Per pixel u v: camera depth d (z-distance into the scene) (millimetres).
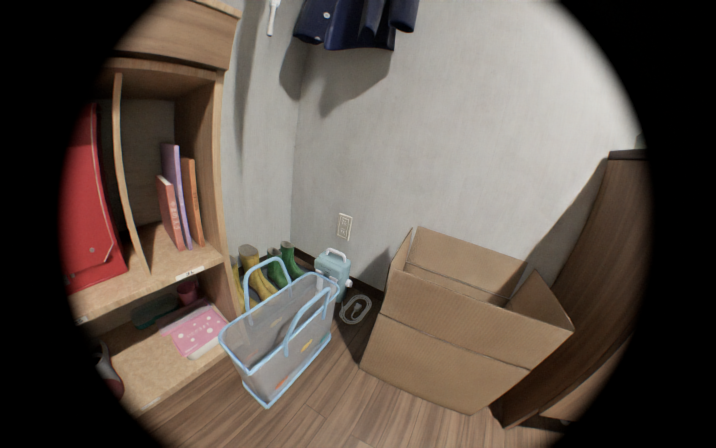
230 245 718
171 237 368
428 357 391
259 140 686
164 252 331
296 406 387
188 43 168
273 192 843
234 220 704
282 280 795
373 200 733
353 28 518
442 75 496
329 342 602
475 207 559
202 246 385
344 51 618
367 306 792
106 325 300
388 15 427
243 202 718
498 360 313
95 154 152
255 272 701
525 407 307
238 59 480
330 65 662
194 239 401
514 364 294
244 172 678
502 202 513
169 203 305
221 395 353
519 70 381
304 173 871
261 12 448
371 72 598
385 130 637
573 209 402
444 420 380
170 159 304
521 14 308
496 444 286
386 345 440
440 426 364
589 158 344
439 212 621
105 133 244
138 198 370
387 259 770
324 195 845
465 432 339
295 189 927
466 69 456
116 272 221
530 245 494
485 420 363
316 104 743
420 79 531
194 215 355
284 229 987
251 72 541
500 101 439
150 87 224
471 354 338
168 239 376
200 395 330
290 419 351
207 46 193
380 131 647
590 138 327
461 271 582
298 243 1022
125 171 320
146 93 257
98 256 184
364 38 519
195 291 541
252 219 784
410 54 518
